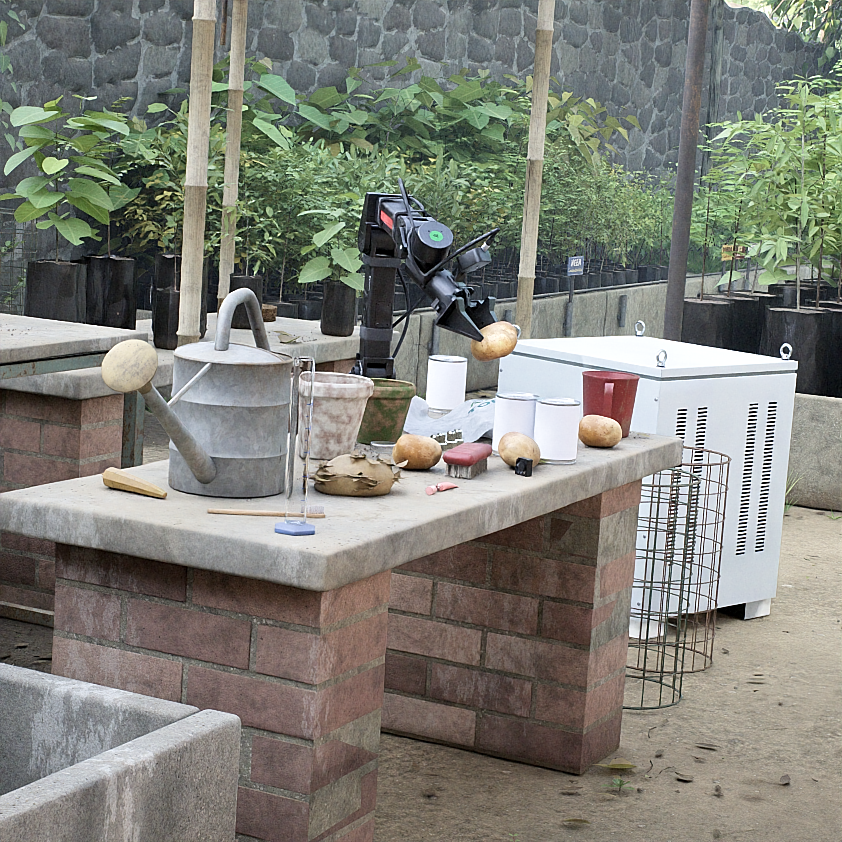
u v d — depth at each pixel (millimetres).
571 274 10117
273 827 2923
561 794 3775
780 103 16730
